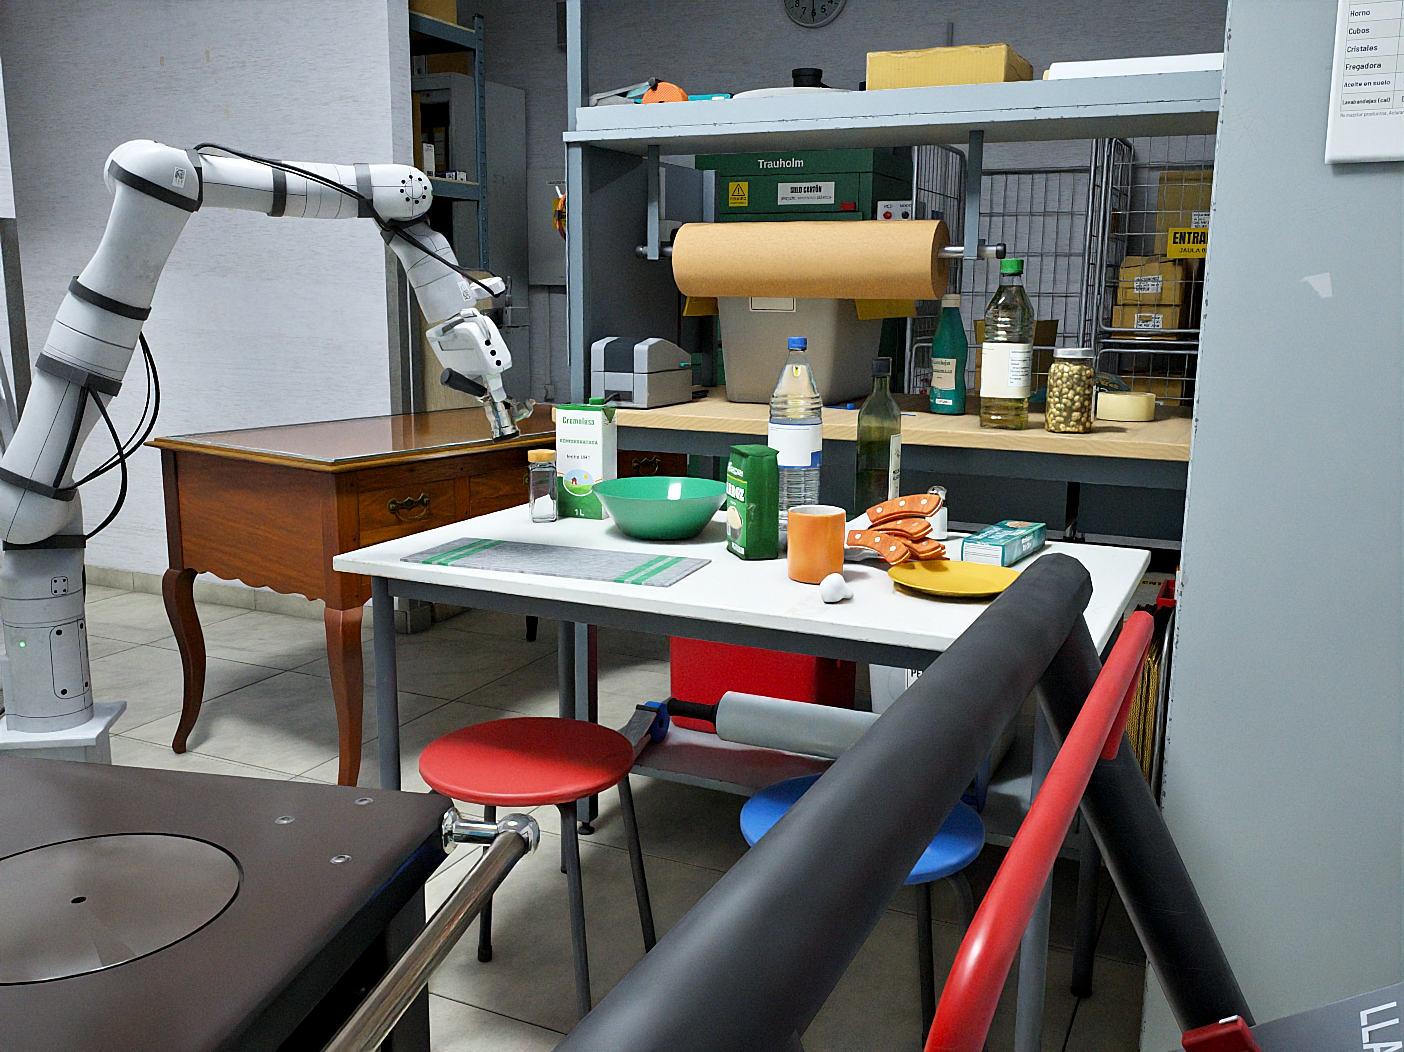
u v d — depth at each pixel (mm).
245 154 1510
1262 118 1353
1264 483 1414
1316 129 1333
